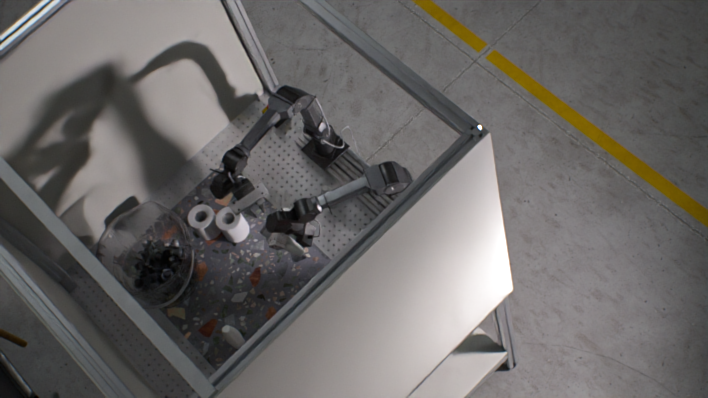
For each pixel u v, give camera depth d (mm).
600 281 4243
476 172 2615
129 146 3594
